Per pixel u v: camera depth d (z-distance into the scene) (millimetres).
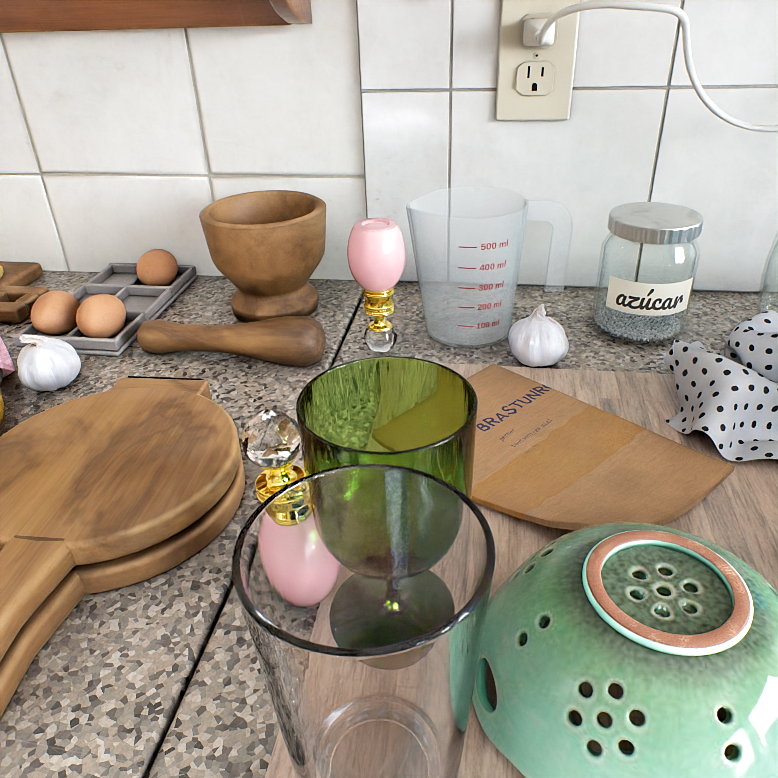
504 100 655
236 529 441
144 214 790
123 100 726
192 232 793
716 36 606
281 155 730
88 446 454
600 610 290
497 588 391
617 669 275
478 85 657
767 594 304
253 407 564
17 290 747
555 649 291
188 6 650
